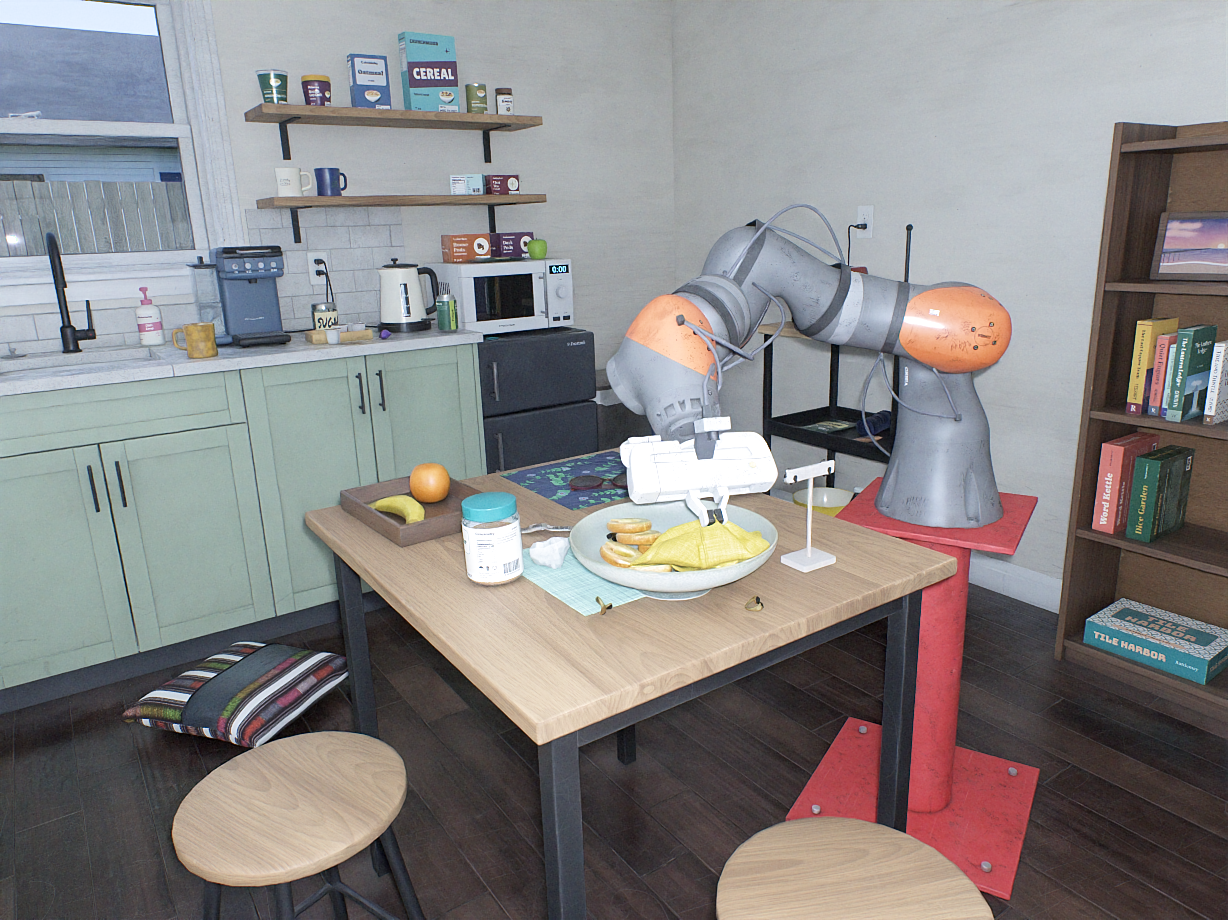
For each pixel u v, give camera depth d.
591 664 0.967
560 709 0.879
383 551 1.329
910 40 2.805
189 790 1.985
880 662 2.454
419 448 2.803
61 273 2.424
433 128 3.219
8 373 2.503
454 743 2.134
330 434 2.627
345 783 1.260
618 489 1.598
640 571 1.026
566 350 3.115
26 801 1.965
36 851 1.803
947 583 1.676
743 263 1.475
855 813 1.819
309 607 2.767
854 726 2.129
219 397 2.425
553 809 0.938
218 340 2.661
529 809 1.883
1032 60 2.494
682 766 2.015
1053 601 2.720
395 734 2.180
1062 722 2.139
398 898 1.644
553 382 3.110
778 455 3.658
